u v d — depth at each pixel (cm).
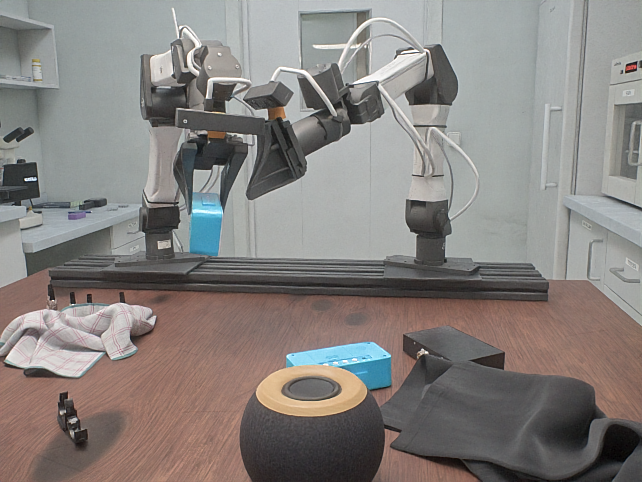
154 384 83.0
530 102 290.9
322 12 304.9
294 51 310.7
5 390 81.6
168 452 65.7
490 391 72.8
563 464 59.6
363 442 52.5
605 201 211.5
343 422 52.0
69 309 103.5
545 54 262.6
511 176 298.8
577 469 57.4
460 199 304.6
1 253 209.1
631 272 167.2
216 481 60.3
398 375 85.1
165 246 134.6
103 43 317.2
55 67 311.9
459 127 298.1
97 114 325.1
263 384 56.7
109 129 325.7
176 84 112.4
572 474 57.0
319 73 92.7
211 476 61.2
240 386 82.1
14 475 61.7
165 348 96.3
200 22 307.5
